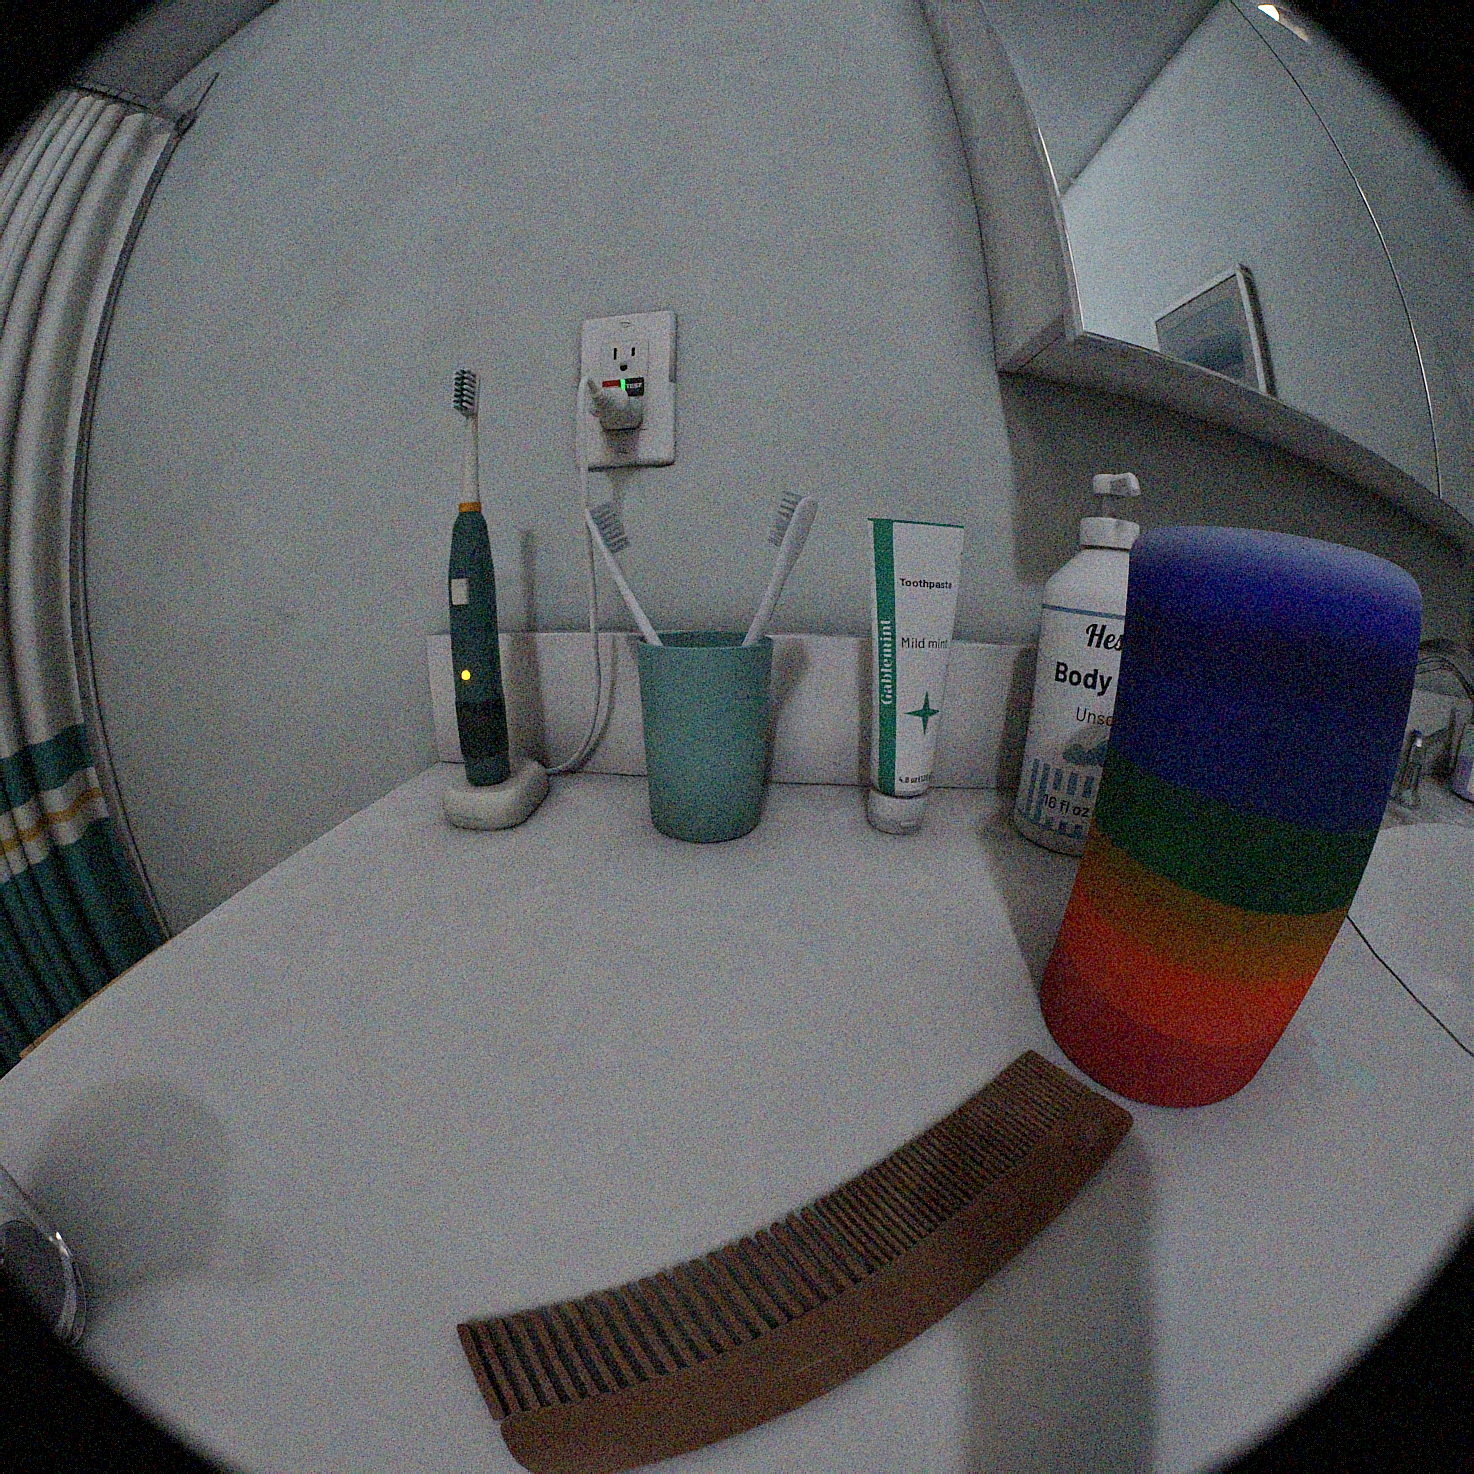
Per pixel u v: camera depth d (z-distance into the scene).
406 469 0.369
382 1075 0.129
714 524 0.356
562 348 0.334
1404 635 0.059
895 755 0.289
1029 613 0.344
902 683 0.284
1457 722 0.255
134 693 0.483
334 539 0.391
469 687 0.290
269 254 0.319
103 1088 0.073
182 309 0.338
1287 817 0.082
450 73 0.250
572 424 0.348
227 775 0.479
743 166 0.279
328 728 0.438
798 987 0.185
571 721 0.381
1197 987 0.099
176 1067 0.099
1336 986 0.116
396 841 0.278
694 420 0.340
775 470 0.343
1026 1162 0.098
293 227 0.309
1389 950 0.215
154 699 0.476
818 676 0.353
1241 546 0.085
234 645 0.433
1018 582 0.340
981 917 0.219
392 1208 0.085
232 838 0.505
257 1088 0.107
